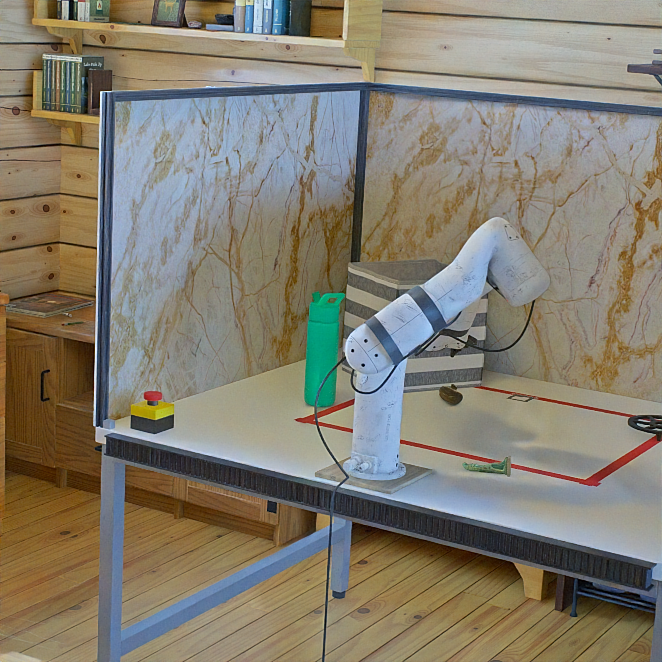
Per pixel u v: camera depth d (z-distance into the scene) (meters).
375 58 4.806
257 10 4.751
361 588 4.392
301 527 4.789
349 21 4.593
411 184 4.032
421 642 4.043
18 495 5.022
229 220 3.618
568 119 3.777
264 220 3.748
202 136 3.473
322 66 4.924
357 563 4.584
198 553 4.594
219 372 3.682
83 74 5.180
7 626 4.002
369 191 4.102
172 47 5.207
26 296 5.517
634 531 2.823
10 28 5.197
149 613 4.135
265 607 4.218
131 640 3.459
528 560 2.771
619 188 3.736
